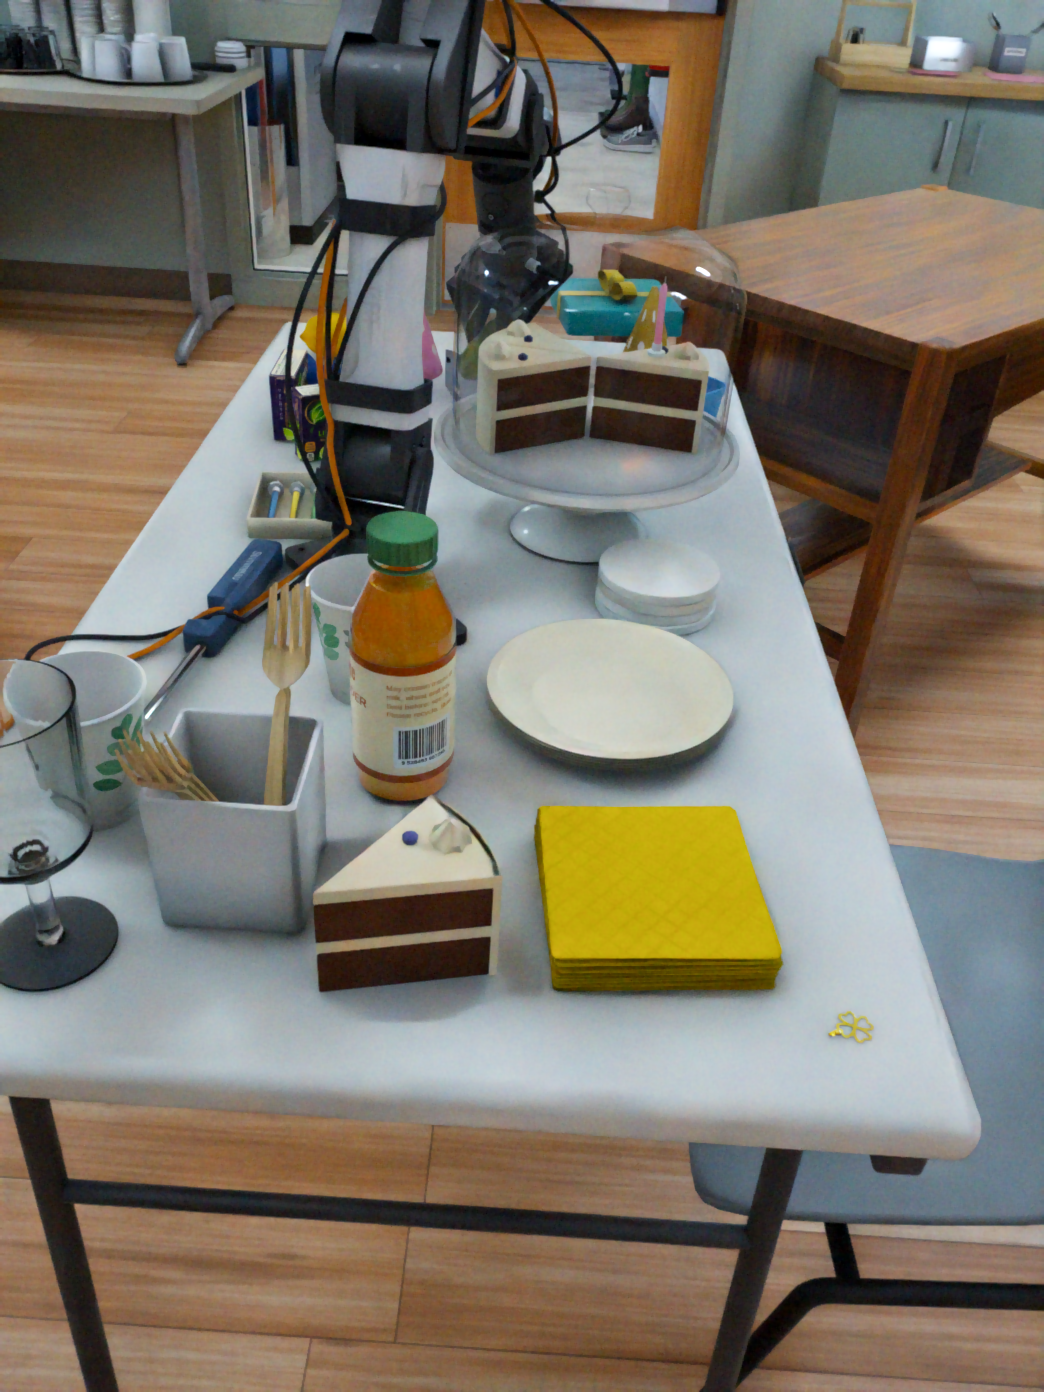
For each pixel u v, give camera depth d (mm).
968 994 1015
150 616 928
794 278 1859
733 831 707
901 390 1889
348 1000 618
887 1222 829
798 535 2232
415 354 882
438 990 627
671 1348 1193
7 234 3972
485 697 858
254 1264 1243
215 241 3956
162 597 953
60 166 3840
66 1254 815
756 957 623
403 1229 1285
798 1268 1271
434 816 631
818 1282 844
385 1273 1243
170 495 1113
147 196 3882
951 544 2777
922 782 2001
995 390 1772
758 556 1069
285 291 4031
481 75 903
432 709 715
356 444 891
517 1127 585
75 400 3246
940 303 1781
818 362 1985
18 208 3922
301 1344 1178
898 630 2427
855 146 3321
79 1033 591
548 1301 1227
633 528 1073
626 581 937
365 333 852
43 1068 578
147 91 3086
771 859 727
